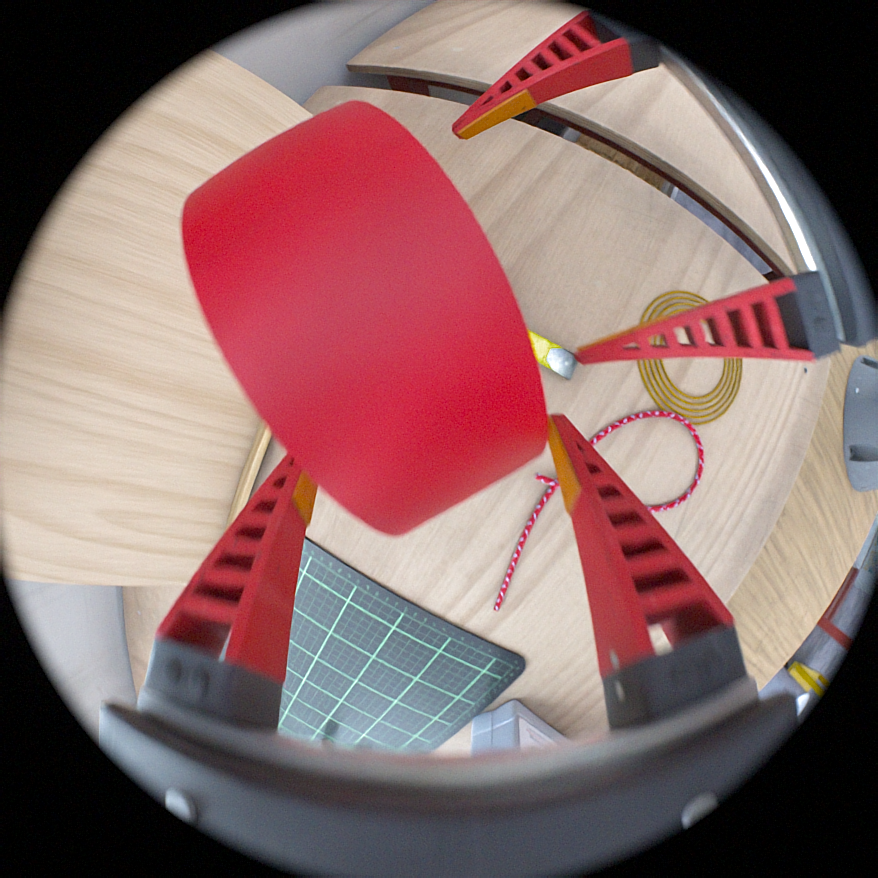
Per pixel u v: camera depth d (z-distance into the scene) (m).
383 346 0.057
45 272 0.088
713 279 0.229
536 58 0.056
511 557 0.281
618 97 0.210
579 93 0.217
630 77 0.199
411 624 0.296
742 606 0.329
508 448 0.083
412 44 0.227
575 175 0.235
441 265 0.054
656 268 0.237
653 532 0.060
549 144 0.234
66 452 0.149
